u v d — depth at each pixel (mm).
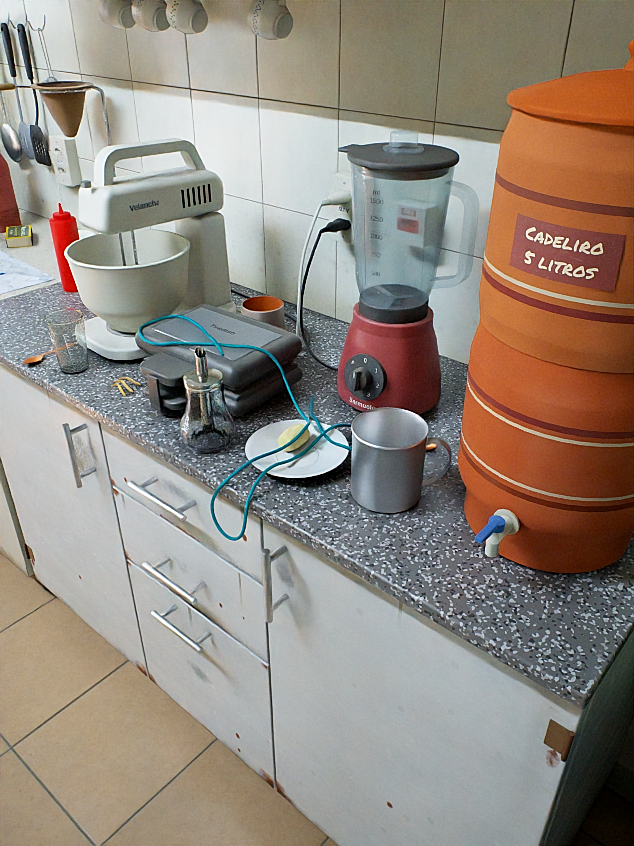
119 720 1622
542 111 598
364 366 1076
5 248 1818
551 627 757
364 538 877
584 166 587
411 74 1120
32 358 1280
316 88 1250
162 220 1247
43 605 1922
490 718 849
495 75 1033
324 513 918
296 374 1176
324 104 1252
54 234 1496
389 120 1179
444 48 1067
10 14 1763
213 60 1382
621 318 633
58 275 1654
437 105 1112
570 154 592
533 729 806
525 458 744
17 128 1960
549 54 973
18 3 1723
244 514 939
